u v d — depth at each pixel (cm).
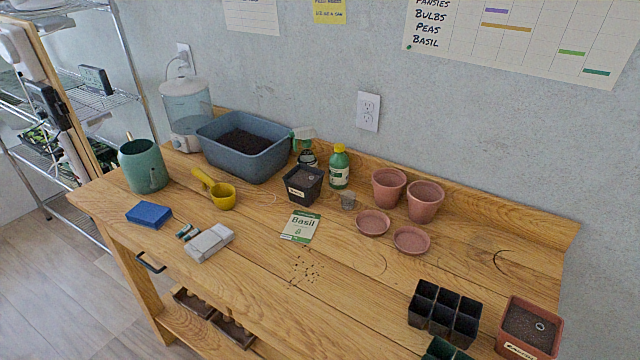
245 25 108.6
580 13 64.3
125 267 123.5
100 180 111.7
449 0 74.7
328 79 102.1
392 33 85.1
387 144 102.4
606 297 89.6
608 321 92.7
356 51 92.7
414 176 99.0
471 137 87.6
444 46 80.0
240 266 83.9
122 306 172.5
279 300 76.4
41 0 124.3
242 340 135.0
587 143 74.4
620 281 85.5
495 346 65.9
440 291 73.0
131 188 105.4
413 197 89.7
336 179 104.4
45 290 180.2
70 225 201.8
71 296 177.2
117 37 150.6
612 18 62.3
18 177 217.0
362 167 107.8
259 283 80.0
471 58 78.2
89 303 174.0
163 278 185.6
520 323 64.4
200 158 121.4
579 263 88.9
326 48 97.2
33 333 161.6
